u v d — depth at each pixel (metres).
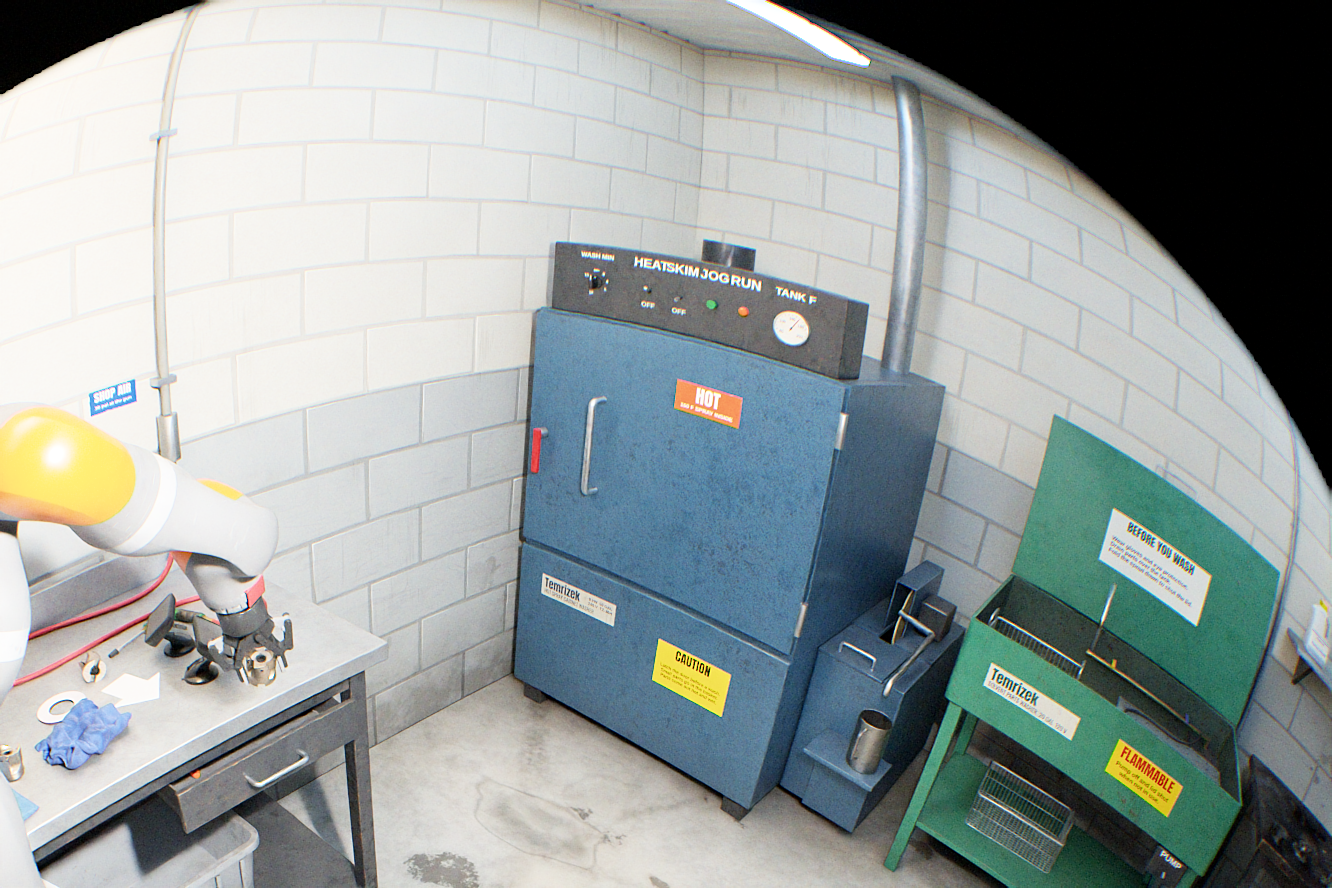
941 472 2.396
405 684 2.834
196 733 1.434
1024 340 1.819
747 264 2.161
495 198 1.810
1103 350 1.587
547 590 2.733
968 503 2.386
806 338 1.626
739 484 2.011
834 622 2.348
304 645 1.644
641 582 2.432
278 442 1.924
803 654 2.283
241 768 1.563
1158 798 1.702
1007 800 2.535
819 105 1.605
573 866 2.529
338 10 0.939
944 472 2.388
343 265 1.685
